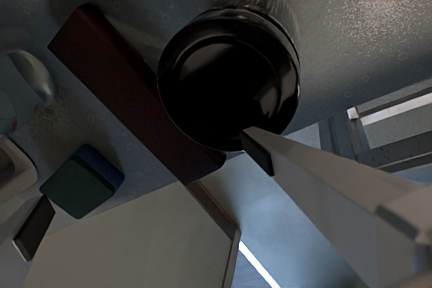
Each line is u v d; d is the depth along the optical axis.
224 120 0.158
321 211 0.082
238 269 1.988
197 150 0.287
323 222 0.083
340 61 0.235
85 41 0.247
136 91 0.264
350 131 0.400
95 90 0.273
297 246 1.726
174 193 1.423
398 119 1.168
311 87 0.253
